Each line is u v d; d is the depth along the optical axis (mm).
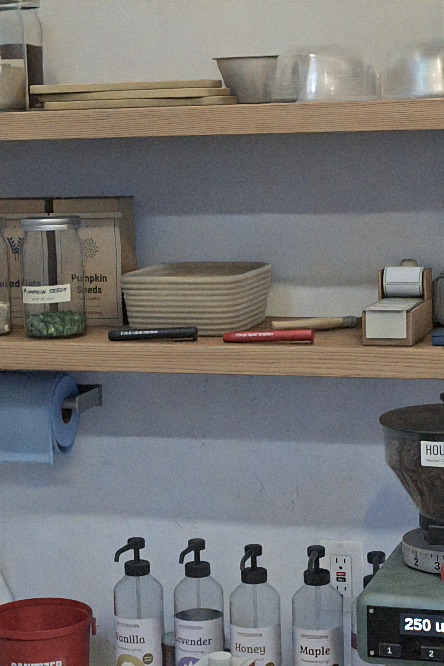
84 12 2446
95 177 2481
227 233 2427
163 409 2491
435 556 1911
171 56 2413
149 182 2454
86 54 2456
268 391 2432
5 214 2394
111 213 2340
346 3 2317
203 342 2174
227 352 2137
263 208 2403
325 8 2328
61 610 2528
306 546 2450
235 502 2476
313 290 2398
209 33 2389
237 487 2471
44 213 2374
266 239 2409
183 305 2217
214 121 2094
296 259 2399
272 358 2118
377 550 2415
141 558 2541
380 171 2339
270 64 2208
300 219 2388
